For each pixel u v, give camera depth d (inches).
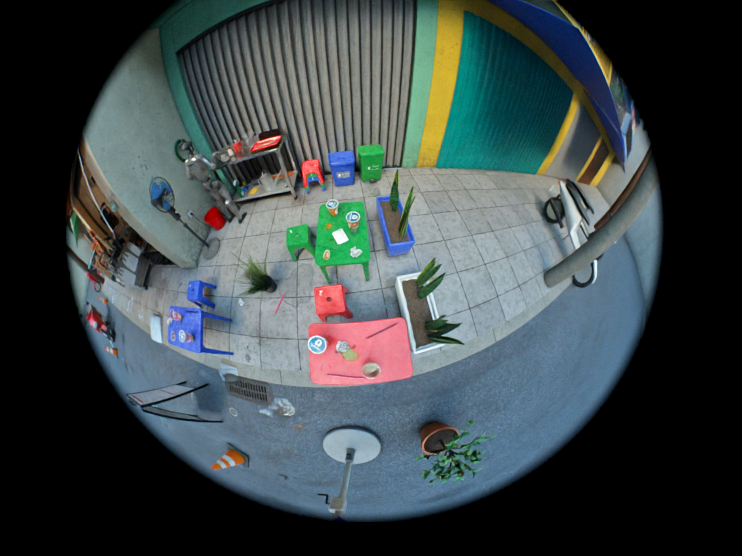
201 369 31.38
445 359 41.67
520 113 63.98
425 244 69.08
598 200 106.91
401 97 67.20
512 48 29.76
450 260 64.16
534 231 71.17
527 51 26.61
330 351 32.06
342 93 62.95
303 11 25.14
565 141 72.76
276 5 18.03
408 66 52.78
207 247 64.85
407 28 36.57
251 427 21.22
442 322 32.11
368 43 42.89
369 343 33.33
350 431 25.69
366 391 36.86
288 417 28.20
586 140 61.57
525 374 29.32
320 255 47.31
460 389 33.68
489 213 79.40
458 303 53.37
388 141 86.58
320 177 82.80
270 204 85.15
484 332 45.22
